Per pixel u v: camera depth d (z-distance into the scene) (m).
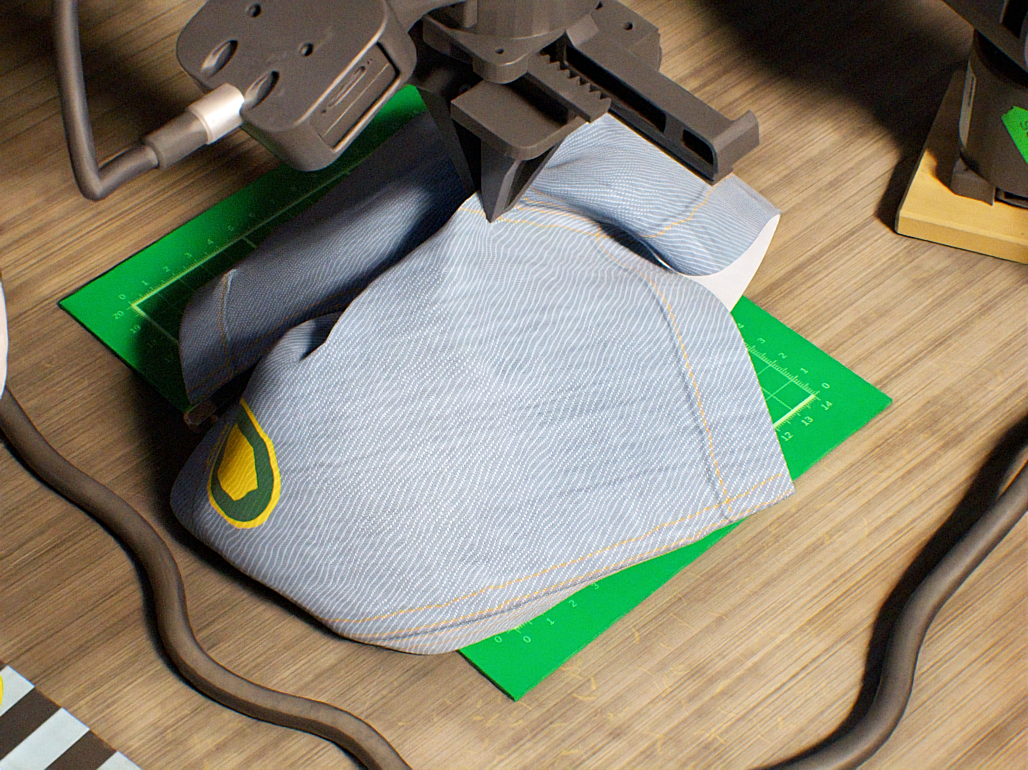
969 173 0.847
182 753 0.720
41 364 0.831
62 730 0.723
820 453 0.788
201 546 0.774
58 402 0.819
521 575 0.717
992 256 0.850
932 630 0.741
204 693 0.735
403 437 0.707
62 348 0.836
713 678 0.732
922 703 0.723
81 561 0.772
